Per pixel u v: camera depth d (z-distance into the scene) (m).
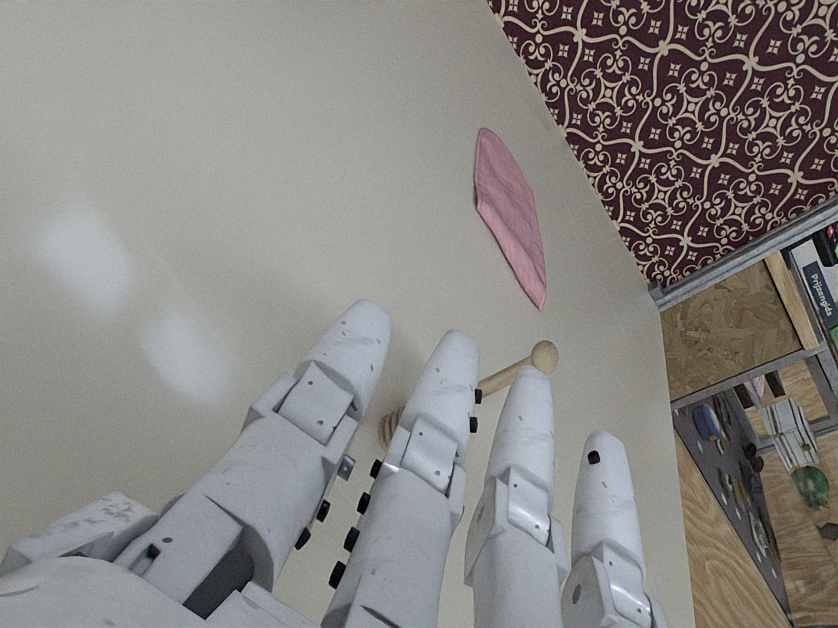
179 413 0.200
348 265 0.302
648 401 0.645
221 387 0.217
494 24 0.658
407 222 0.363
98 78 0.219
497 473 0.099
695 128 0.685
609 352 0.593
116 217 0.206
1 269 0.171
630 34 0.644
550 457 0.103
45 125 0.196
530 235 0.508
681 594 0.529
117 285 0.198
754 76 0.635
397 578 0.059
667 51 0.644
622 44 0.652
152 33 0.248
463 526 0.306
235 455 0.061
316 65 0.341
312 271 0.279
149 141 0.228
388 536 0.065
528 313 0.464
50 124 0.198
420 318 0.339
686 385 1.145
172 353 0.206
